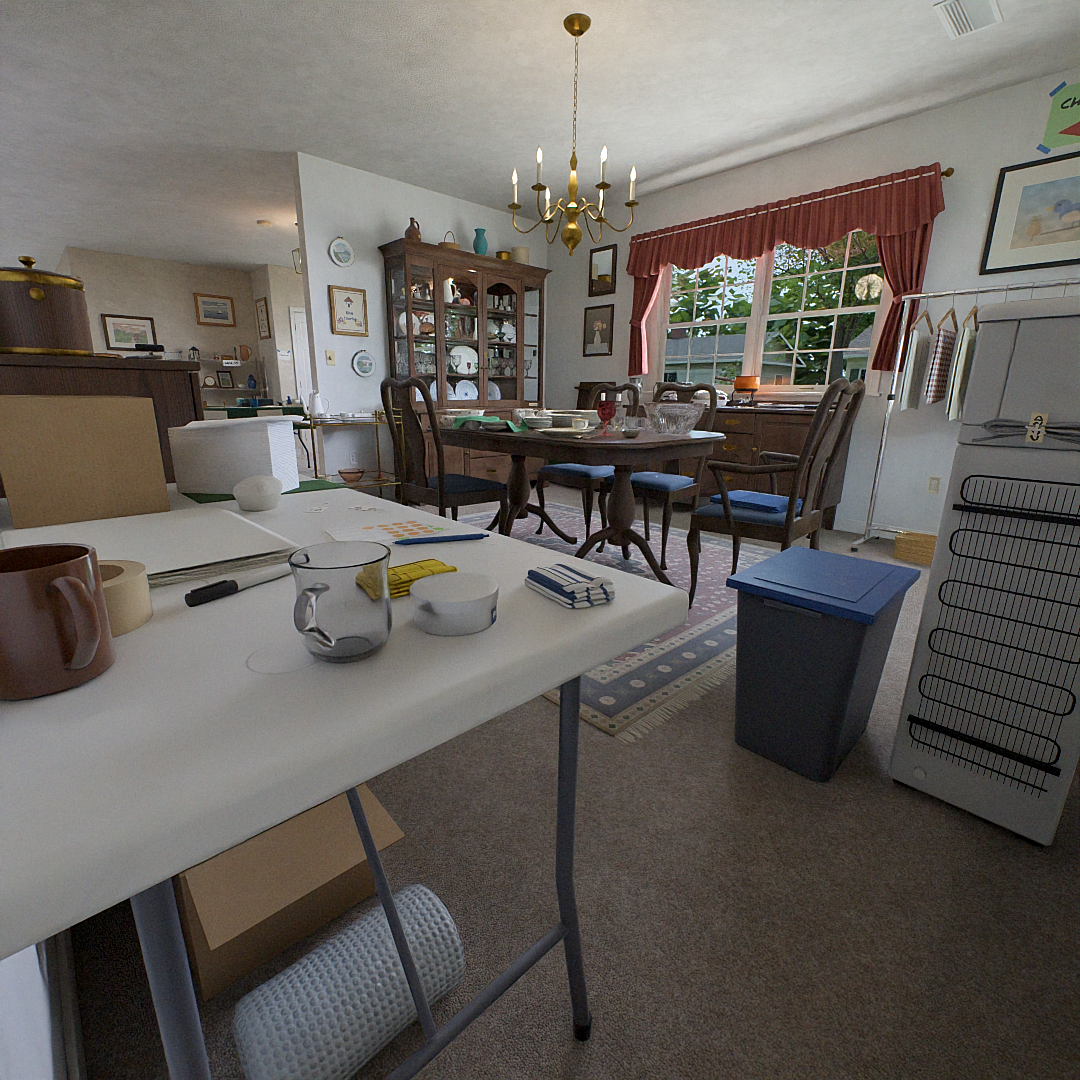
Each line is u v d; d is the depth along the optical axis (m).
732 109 3.268
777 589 1.343
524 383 5.762
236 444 1.123
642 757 1.486
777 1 2.365
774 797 1.344
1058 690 1.117
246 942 0.912
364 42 2.676
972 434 1.148
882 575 1.447
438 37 2.632
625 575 0.674
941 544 1.221
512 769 1.433
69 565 0.393
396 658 0.459
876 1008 0.884
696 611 2.468
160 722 0.368
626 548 3.077
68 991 0.812
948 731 1.260
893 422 3.656
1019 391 1.084
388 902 0.664
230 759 0.332
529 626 0.524
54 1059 0.657
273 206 5.098
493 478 5.144
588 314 5.346
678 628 2.288
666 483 2.984
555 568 0.647
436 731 0.405
